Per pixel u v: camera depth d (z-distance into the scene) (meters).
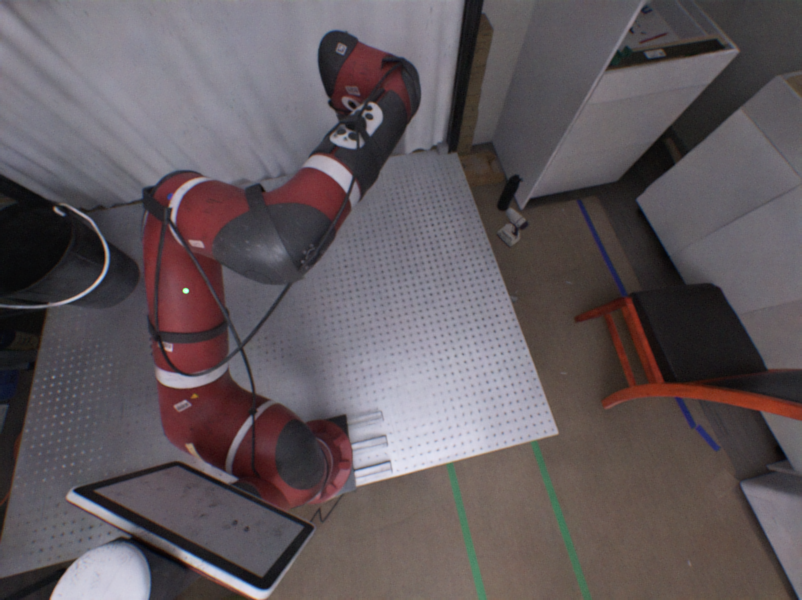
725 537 1.359
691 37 1.312
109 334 0.982
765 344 1.356
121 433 0.879
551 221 1.941
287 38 0.797
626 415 1.538
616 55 1.146
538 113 1.567
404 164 1.215
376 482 1.445
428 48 0.886
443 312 0.999
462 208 1.140
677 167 1.572
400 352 0.954
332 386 0.920
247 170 1.140
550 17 1.334
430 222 1.120
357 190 0.417
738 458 1.468
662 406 1.552
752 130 1.244
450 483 1.441
